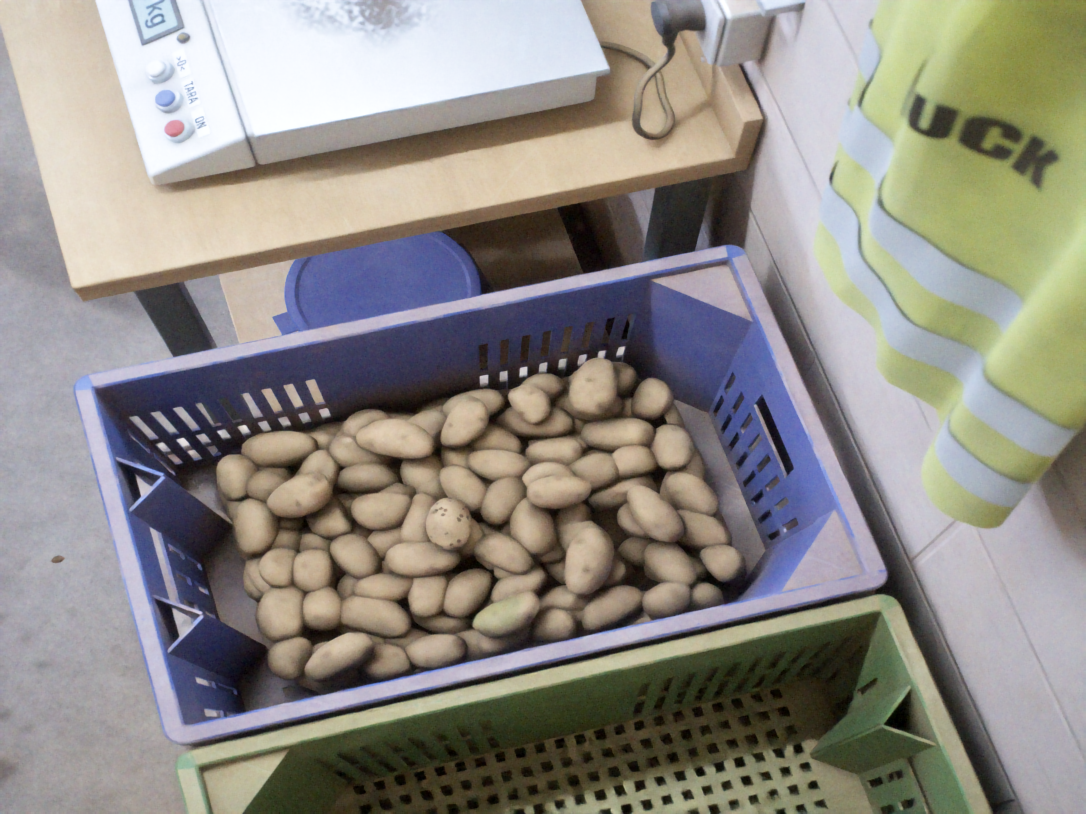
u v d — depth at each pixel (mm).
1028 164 807
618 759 1608
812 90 1323
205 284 2450
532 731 1561
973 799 1368
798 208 1459
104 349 2409
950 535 1345
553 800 1592
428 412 1650
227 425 1634
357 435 1606
